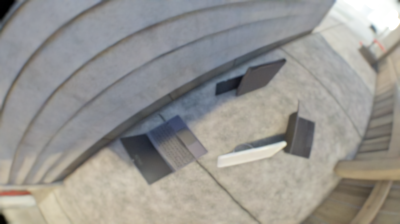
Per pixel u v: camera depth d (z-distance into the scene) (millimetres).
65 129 300
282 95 691
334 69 787
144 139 580
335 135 612
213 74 680
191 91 696
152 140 613
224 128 633
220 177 561
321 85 724
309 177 542
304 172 553
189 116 652
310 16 559
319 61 803
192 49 402
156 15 214
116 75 299
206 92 694
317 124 636
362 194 276
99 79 271
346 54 892
